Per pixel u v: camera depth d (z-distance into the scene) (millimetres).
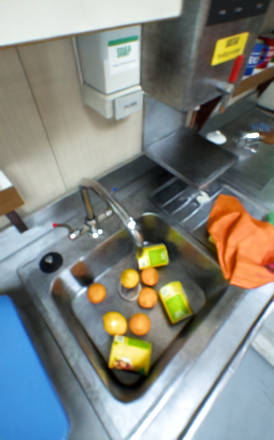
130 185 781
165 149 731
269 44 756
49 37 113
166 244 742
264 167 868
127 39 371
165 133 770
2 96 378
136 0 131
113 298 681
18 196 375
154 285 711
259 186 773
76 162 586
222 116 988
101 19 124
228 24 429
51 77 414
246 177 794
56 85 429
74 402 407
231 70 497
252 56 719
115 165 708
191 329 532
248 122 1093
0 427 326
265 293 547
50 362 444
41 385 358
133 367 520
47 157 514
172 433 384
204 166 679
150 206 717
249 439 1003
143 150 743
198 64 440
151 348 599
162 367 461
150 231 766
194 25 389
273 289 554
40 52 378
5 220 541
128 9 131
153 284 682
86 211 557
